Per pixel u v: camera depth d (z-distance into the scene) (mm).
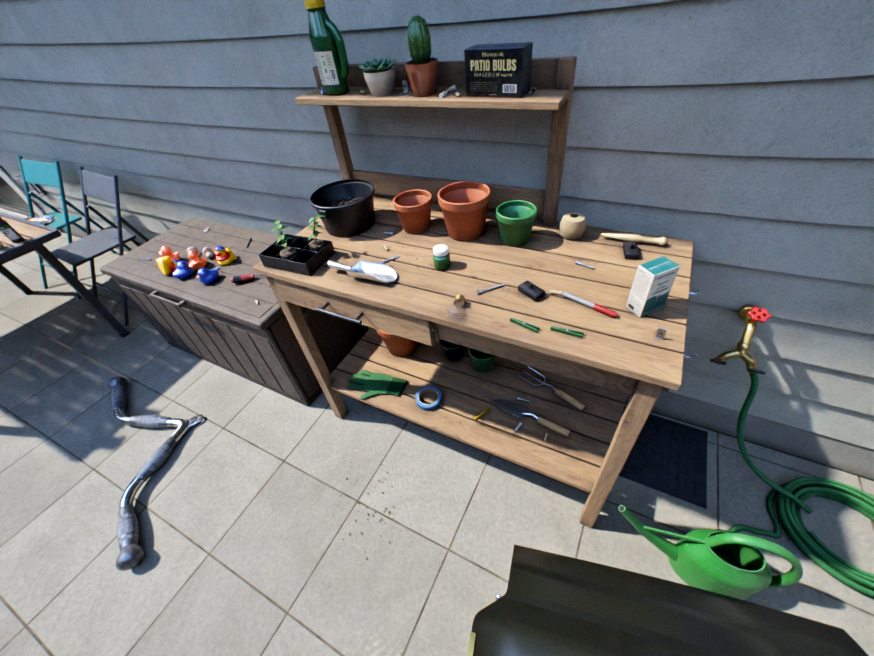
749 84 864
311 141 1548
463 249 1156
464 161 1295
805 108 849
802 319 1123
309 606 1271
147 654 1237
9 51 2118
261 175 1824
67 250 2372
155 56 1641
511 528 1374
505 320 916
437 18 1048
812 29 778
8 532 1585
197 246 1963
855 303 1045
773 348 1219
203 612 1295
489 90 947
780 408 1352
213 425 1847
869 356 1116
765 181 957
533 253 1102
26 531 1578
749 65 839
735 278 1138
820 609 1145
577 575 753
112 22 1627
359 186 1340
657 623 669
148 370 2175
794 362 1226
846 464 1382
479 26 1023
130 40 1639
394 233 1270
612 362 792
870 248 957
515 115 1123
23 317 2700
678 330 834
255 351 1691
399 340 1611
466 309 959
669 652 631
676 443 1529
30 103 2366
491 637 654
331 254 1206
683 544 1165
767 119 883
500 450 1340
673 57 884
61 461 1798
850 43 769
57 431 1929
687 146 977
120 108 1987
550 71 944
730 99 891
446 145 1291
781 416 1368
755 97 871
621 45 913
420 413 1487
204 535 1475
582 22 921
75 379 2188
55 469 1770
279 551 1403
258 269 1205
